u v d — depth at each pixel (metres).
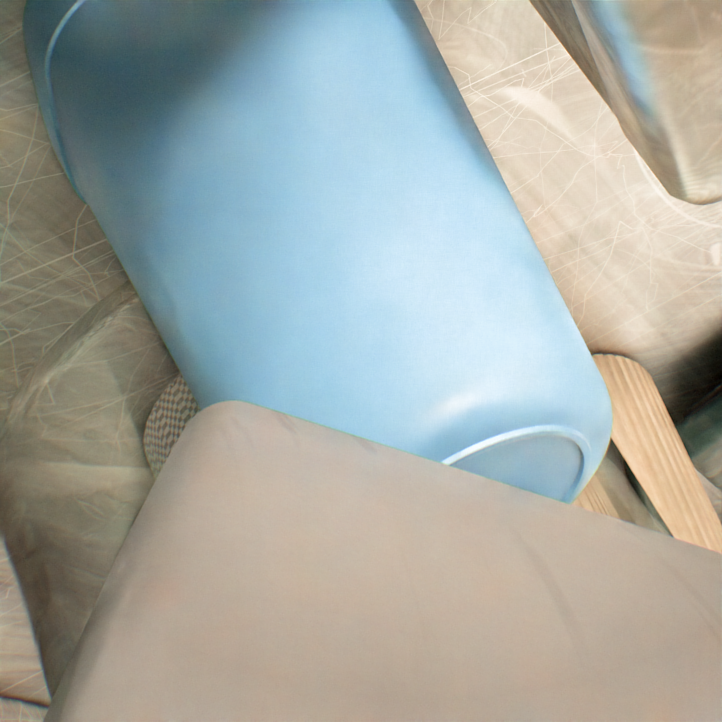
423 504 0.116
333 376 0.188
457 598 0.102
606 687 0.099
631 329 0.416
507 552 0.113
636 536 0.135
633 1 0.173
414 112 0.214
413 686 0.090
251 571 0.094
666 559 0.129
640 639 0.107
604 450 0.208
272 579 0.094
